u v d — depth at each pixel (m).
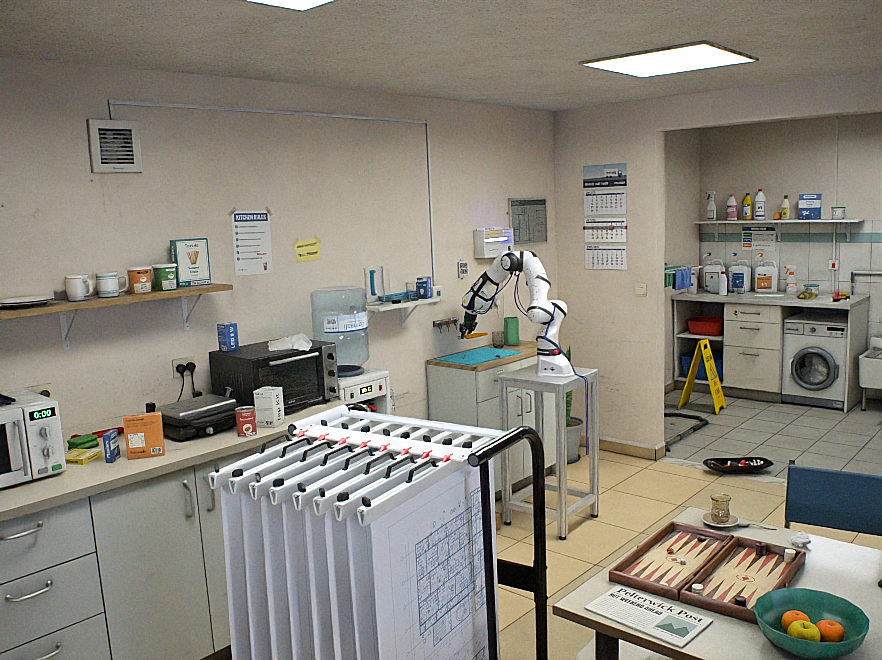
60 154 2.918
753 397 6.543
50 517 2.411
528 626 3.189
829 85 4.094
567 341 5.499
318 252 3.885
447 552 2.046
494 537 2.275
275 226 3.684
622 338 5.194
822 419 5.876
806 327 6.161
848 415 5.942
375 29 2.661
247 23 2.482
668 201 6.686
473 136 4.705
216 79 3.390
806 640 1.584
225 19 2.414
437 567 2.006
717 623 1.803
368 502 1.719
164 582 2.725
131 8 2.218
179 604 2.776
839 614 1.740
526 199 5.127
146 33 2.533
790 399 6.337
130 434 2.724
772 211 6.722
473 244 4.779
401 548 1.858
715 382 6.251
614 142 5.023
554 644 3.046
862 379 5.989
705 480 4.740
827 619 1.750
